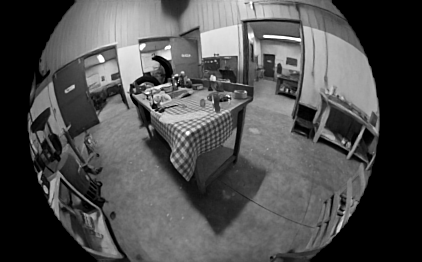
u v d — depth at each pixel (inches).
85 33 41.34
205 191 37.86
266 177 41.03
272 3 41.40
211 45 114.48
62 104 49.89
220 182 42.87
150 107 31.32
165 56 371.79
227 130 25.42
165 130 22.85
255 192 35.84
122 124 95.91
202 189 35.03
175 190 40.09
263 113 96.15
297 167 40.44
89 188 22.57
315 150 45.50
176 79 52.58
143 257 10.15
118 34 81.11
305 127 65.19
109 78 253.48
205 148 23.06
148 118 97.15
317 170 33.27
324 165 33.25
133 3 65.07
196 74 198.59
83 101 77.72
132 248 12.30
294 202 25.56
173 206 33.35
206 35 111.37
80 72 61.83
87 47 55.98
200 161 27.21
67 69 42.49
